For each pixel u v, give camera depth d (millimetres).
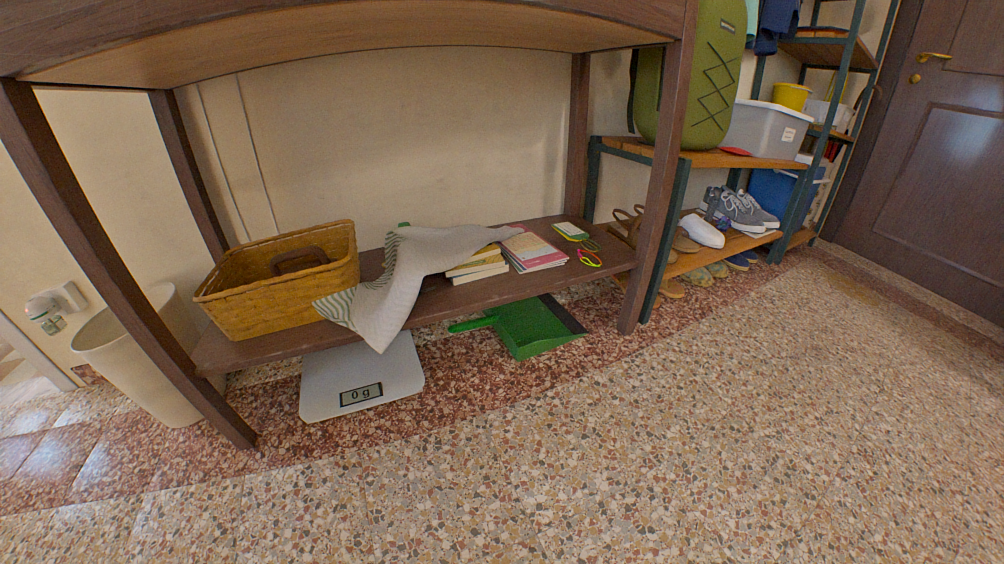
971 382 426
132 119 356
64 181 178
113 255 245
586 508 410
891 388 483
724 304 842
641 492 421
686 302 859
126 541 266
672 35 373
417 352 719
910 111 745
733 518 354
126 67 203
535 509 414
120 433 423
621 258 655
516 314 832
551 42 519
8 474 267
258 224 581
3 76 104
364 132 587
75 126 302
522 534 381
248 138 487
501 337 753
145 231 459
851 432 423
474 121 669
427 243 611
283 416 540
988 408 353
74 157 323
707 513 371
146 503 326
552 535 377
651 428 524
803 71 985
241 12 193
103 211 394
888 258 983
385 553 348
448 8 301
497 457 496
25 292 350
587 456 489
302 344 436
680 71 413
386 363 657
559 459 488
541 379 647
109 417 449
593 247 701
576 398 600
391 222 719
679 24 365
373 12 281
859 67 759
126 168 387
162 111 356
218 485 390
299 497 404
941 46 558
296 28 277
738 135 792
